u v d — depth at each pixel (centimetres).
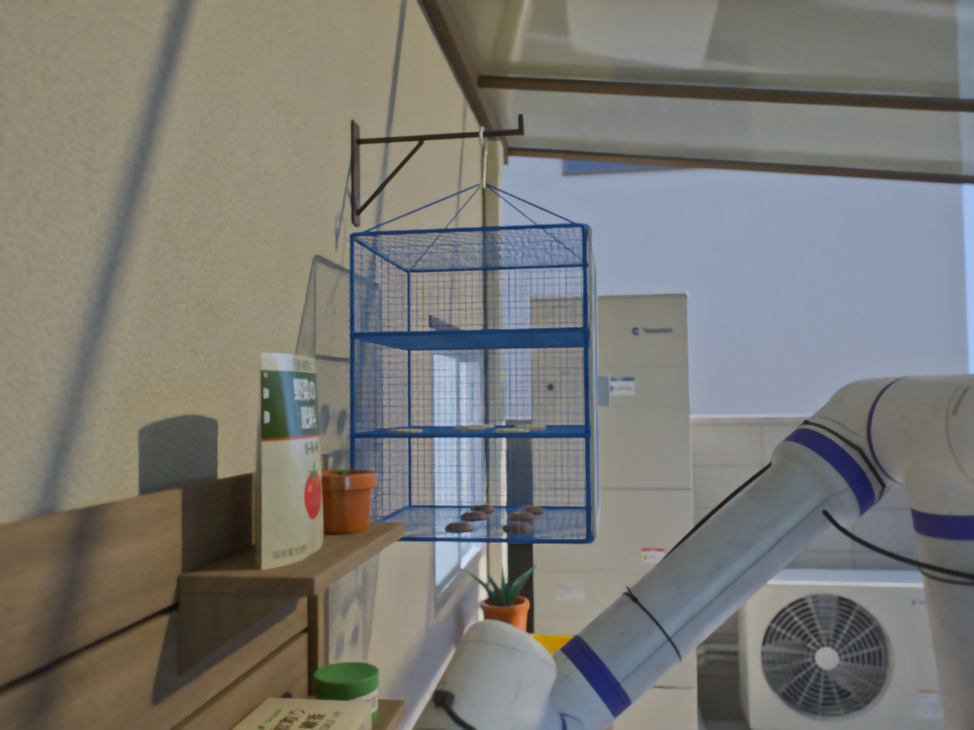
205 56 94.5
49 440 67.1
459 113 257.7
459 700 73.1
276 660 102.1
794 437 101.0
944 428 84.3
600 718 89.5
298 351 121.1
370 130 160.1
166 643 77.1
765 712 348.9
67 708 63.1
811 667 358.2
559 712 85.4
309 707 94.3
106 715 67.9
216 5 97.4
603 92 265.8
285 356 85.4
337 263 139.2
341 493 101.3
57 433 68.1
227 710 89.0
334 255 137.7
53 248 68.0
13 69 63.8
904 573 364.5
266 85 111.3
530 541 122.7
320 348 130.3
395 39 180.4
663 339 323.1
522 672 75.3
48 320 67.2
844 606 361.2
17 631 57.9
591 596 323.6
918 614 341.2
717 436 390.8
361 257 128.7
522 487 403.8
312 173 128.1
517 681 74.7
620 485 323.5
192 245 90.7
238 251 102.0
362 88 155.3
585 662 90.7
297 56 122.7
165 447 84.5
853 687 368.3
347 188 145.3
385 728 100.9
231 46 101.1
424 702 196.7
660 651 91.1
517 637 77.1
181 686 79.7
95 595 66.7
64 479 68.9
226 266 98.7
